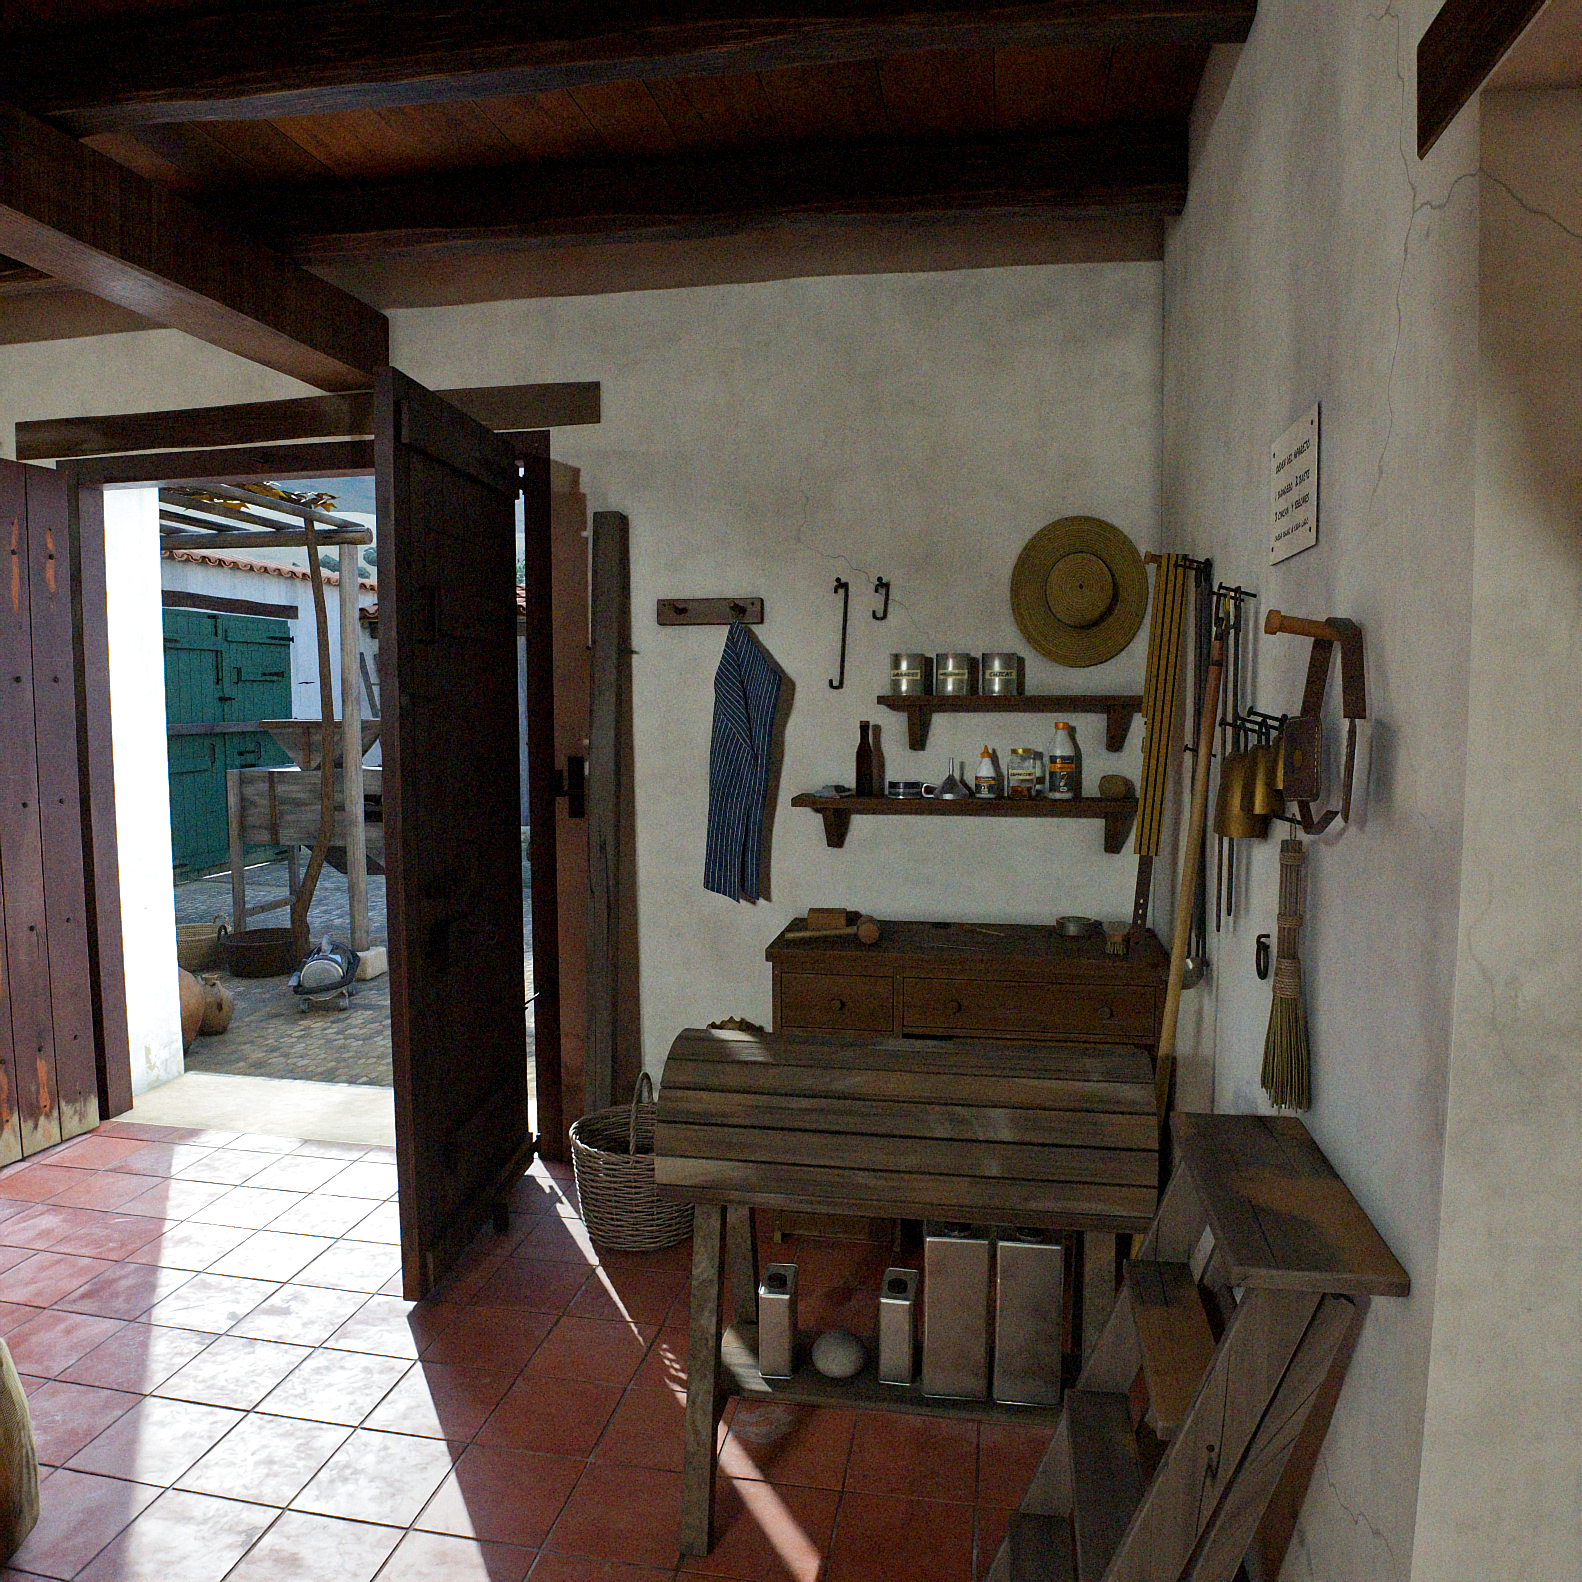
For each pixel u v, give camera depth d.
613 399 3.434
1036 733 3.296
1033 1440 2.247
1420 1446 1.132
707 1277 2.002
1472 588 1.059
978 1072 1.962
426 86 2.202
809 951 3.005
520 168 2.938
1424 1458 1.127
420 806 2.751
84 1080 3.794
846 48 2.094
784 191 2.838
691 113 2.689
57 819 3.683
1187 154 2.703
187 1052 4.696
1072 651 3.237
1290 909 1.606
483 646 3.167
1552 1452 1.104
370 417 3.566
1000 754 3.318
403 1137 2.712
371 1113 4.056
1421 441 1.193
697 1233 2.016
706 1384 1.974
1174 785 2.908
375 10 2.143
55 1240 3.050
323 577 10.831
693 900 3.512
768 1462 2.187
